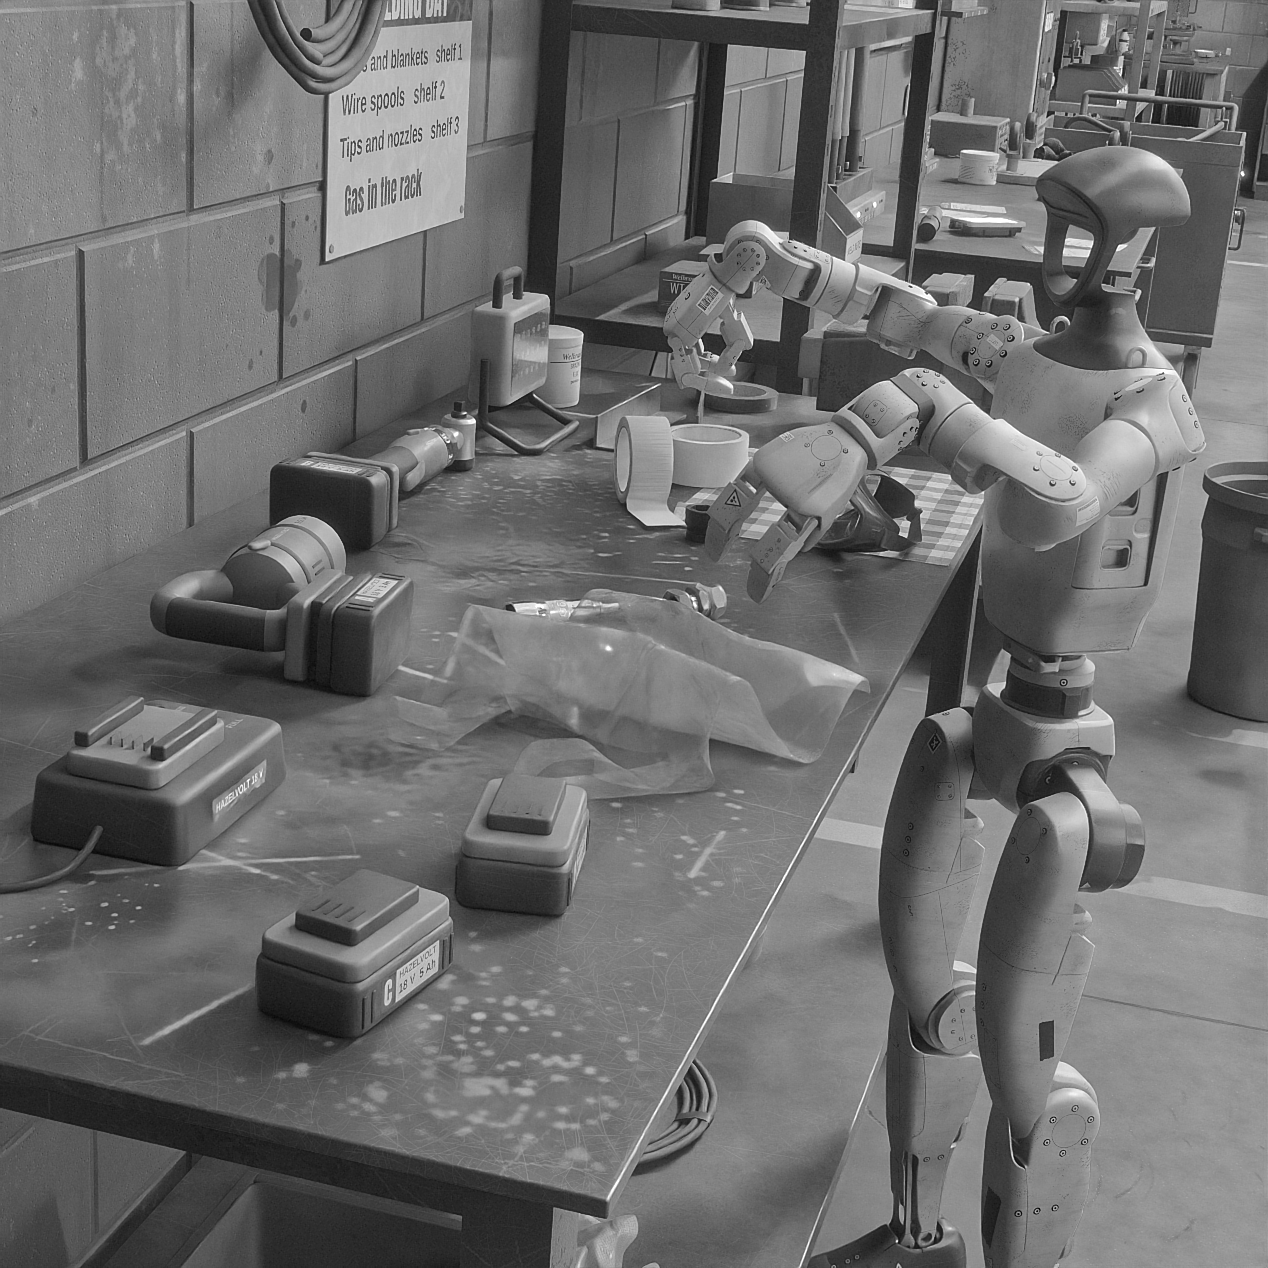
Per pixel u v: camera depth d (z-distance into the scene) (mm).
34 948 1253
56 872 1332
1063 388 2015
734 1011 2680
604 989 1254
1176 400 1914
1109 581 2039
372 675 1669
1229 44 14011
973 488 1846
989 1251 2237
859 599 2014
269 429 2238
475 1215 1124
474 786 1527
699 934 1330
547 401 2679
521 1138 1097
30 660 1707
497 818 1341
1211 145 6972
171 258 1975
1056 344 2061
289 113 2169
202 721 1417
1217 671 4422
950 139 6026
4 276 1715
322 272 2307
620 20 2842
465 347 2779
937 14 3556
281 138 2160
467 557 2055
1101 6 8207
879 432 1828
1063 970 2094
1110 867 2068
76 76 1772
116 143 1851
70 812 1375
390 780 1526
